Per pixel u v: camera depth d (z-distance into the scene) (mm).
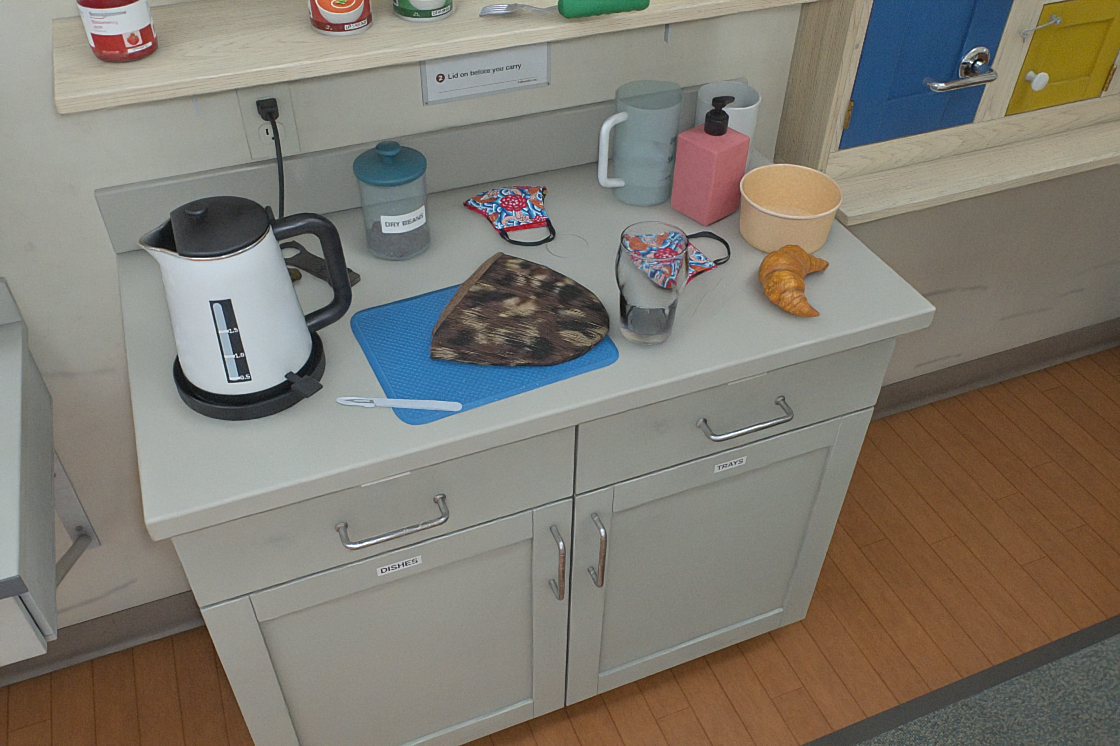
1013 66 1663
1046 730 1804
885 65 1551
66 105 1017
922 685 1875
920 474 2294
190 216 1022
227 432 1112
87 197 1326
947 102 1657
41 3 1156
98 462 1617
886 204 1620
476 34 1149
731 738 1788
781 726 1807
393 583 1314
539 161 1549
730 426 1367
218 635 1232
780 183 1464
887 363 1417
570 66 1482
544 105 1508
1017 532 2165
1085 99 1794
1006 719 1819
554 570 1429
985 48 1603
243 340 1073
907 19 1509
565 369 1200
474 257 1383
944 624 1980
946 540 2145
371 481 1102
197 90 1059
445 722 1606
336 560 1226
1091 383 2547
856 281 1351
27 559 1145
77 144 1276
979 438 2387
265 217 1056
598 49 1482
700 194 1424
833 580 2059
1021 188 2091
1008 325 2418
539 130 1512
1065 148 1776
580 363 1209
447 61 1394
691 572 1601
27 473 1244
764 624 1811
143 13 1061
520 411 1144
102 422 1569
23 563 1086
